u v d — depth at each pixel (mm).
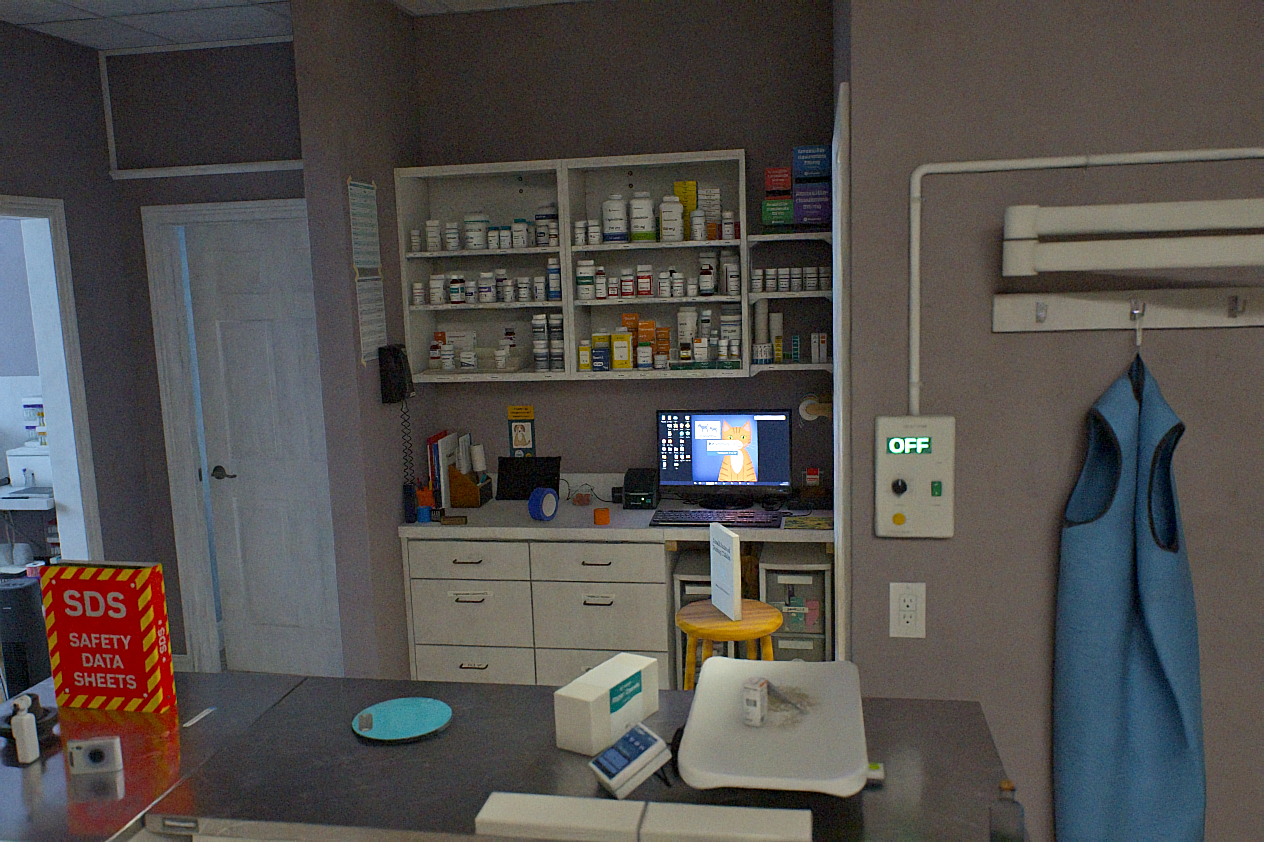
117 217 4477
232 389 4679
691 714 1889
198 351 4693
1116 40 1902
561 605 3750
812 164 3592
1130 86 1910
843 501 2205
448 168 3747
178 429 4581
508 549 3752
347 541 3567
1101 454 2001
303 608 4760
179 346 4580
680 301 3682
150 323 4534
